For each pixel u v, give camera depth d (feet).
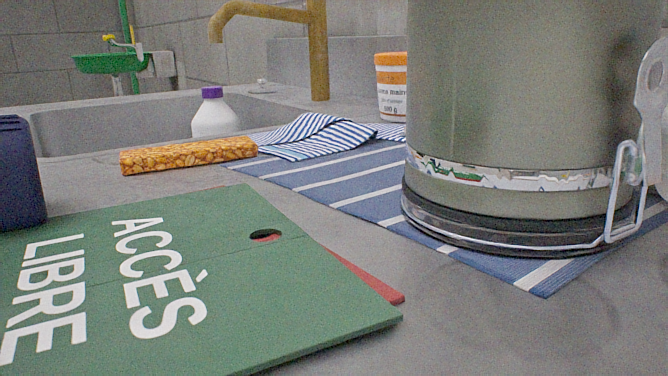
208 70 5.347
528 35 0.655
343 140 1.541
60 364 0.528
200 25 5.286
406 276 0.725
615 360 0.526
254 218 0.926
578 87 0.666
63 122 2.720
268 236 0.890
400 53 1.903
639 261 0.739
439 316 0.621
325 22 2.511
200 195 1.075
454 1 0.698
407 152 0.892
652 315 0.603
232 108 3.151
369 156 1.413
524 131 0.695
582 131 0.687
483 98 0.706
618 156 0.686
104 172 1.375
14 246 0.845
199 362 0.522
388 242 0.843
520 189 0.723
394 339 0.579
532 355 0.540
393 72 1.842
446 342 0.569
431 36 0.749
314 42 2.521
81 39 9.544
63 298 0.665
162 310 0.625
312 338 0.555
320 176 1.236
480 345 0.561
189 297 0.654
